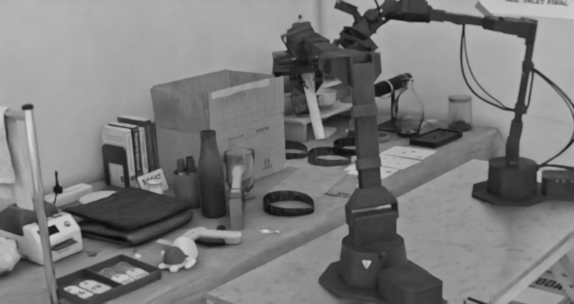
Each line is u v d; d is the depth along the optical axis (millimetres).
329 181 2368
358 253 1562
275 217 2100
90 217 1991
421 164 2493
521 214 1940
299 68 1959
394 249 1564
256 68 3022
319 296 1568
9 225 1879
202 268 1802
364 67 1553
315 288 1604
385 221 1591
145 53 2595
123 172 2369
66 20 2342
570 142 1950
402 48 3071
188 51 2742
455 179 2234
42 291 1710
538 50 2732
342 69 1561
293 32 1828
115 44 2496
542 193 2045
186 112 2288
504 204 2005
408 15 2025
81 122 2432
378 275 1558
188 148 2327
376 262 1554
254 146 2401
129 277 1751
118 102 2534
